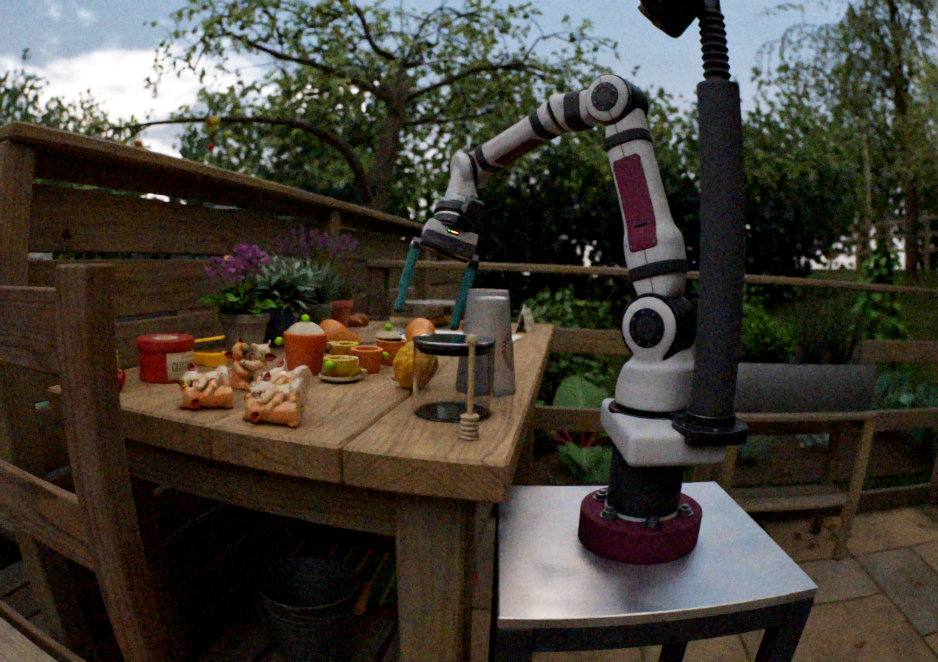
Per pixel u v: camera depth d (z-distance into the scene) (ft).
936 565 4.273
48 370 1.517
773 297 20.621
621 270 6.387
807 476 8.360
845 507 5.103
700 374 1.873
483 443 1.877
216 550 4.045
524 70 18.539
